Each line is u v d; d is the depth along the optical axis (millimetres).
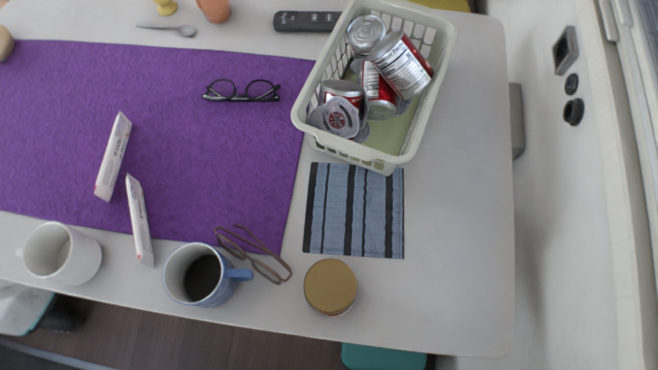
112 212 624
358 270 589
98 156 662
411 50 572
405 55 568
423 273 587
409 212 622
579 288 500
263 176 645
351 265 592
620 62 467
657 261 367
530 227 678
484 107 692
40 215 623
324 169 650
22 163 659
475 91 704
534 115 714
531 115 727
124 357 1217
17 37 773
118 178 646
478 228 611
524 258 686
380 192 634
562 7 631
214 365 1211
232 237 608
